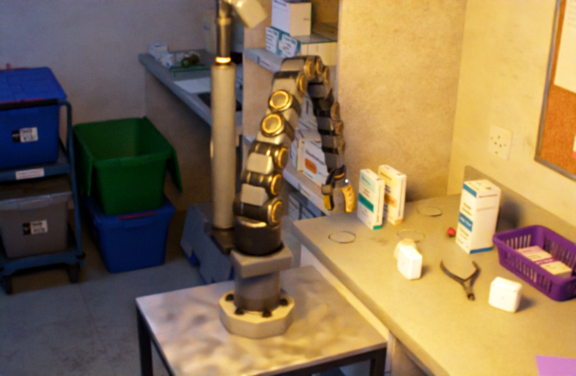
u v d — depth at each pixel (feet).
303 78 5.403
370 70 7.294
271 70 8.629
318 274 6.346
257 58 8.959
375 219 6.993
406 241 6.501
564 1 6.193
